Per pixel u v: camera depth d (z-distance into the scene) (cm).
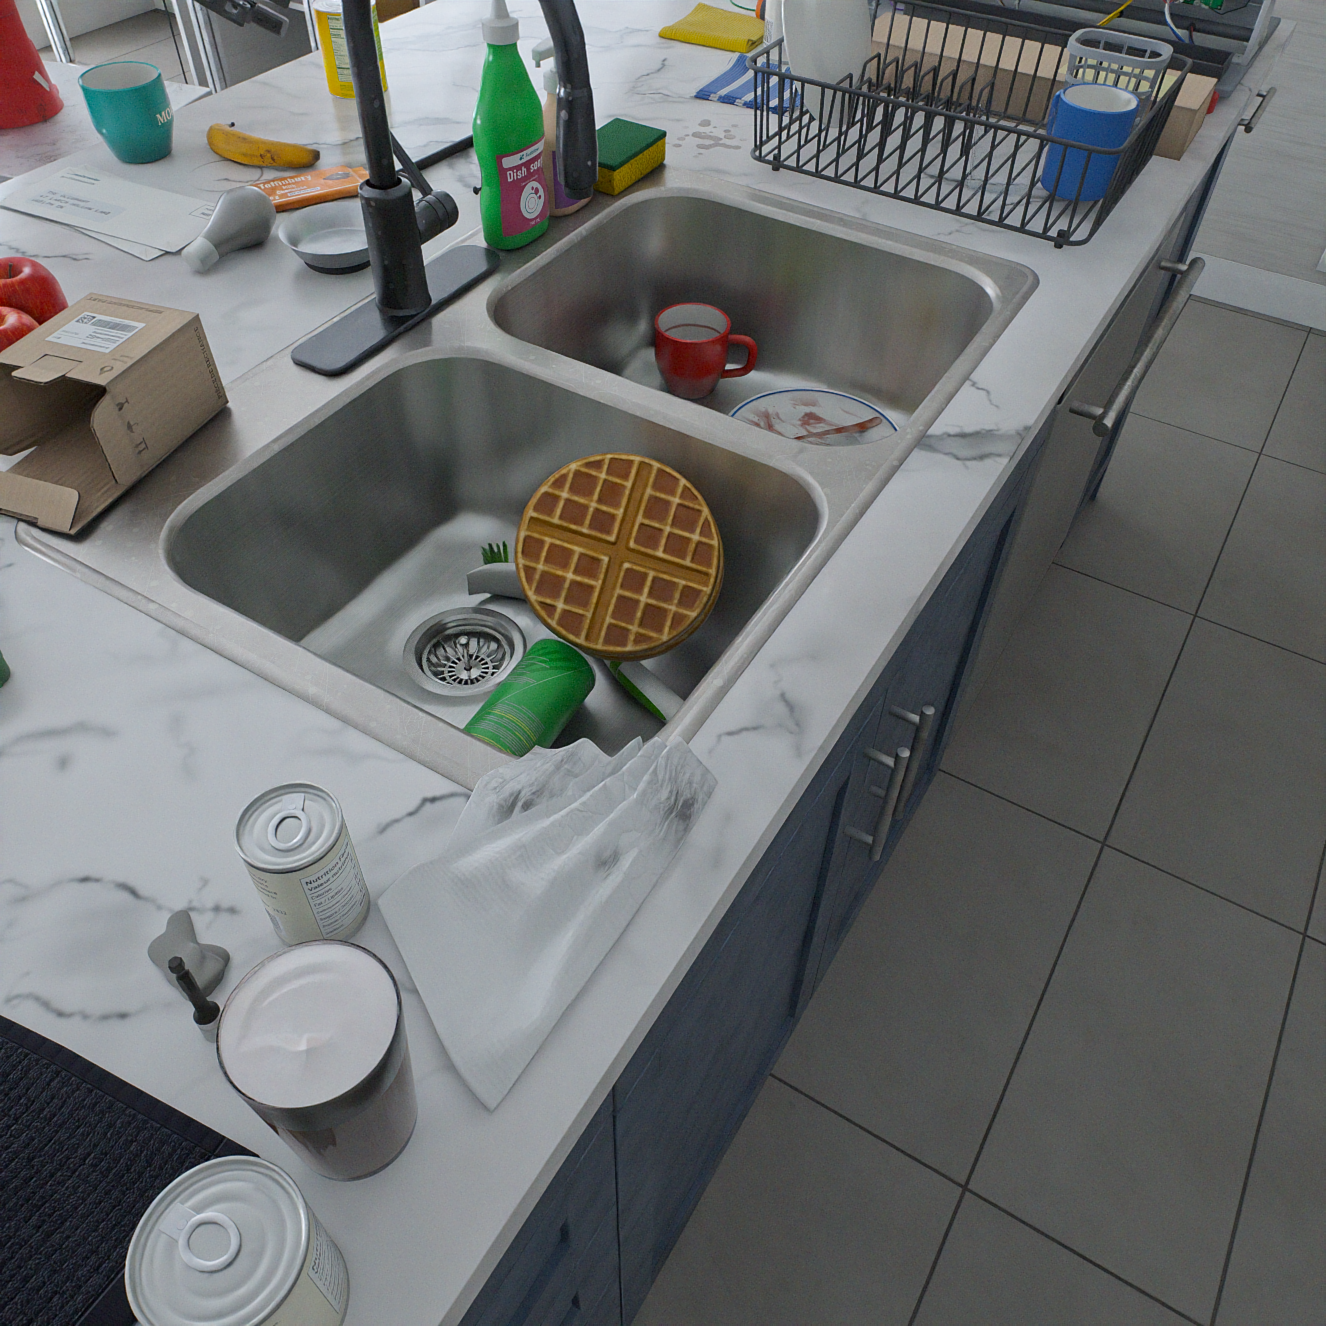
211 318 106.1
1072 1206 140.4
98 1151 53.8
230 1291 42.6
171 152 130.8
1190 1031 156.5
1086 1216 139.6
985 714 195.6
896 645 82.0
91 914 62.8
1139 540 228.5
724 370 132.8
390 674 102.4
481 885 63.4
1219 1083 151.5
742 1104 132.3
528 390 103.0
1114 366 160.6
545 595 94.4
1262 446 251.8
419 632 106.6
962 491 90.5
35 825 66.8
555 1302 82.0
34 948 61.3
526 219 114.5
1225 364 274.6
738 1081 125.4
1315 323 286.5
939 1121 147.2
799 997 135.9
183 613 78.9
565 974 59.6
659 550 95.6
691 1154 116.6
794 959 125.5
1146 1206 140.5
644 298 134.3
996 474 92.1
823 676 76.4
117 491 87.0
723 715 73.8
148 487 88.3
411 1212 52.5
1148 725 194.7
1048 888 171.9
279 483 94.5
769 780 70.2
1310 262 279.4
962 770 187.1
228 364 100.8
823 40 125.3
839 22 127.5
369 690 74.3
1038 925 167.4
